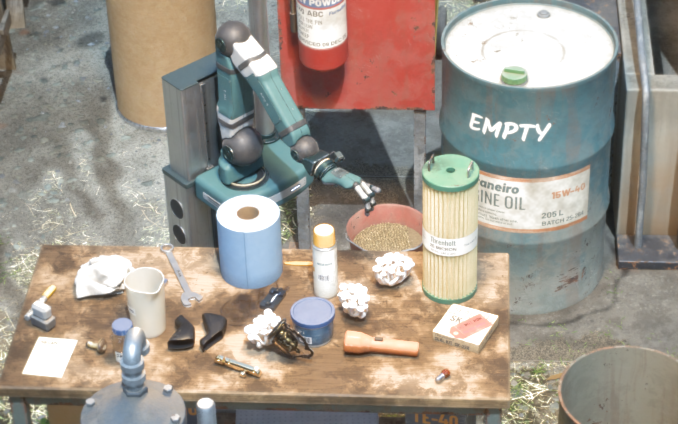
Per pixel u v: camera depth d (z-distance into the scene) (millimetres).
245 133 5313
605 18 6672
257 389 4810
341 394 4788
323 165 5076
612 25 6633
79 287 5106
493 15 6243
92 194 6983
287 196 5432
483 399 4765
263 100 5125
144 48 7096
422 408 4827
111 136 7287
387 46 6104
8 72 7678
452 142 6126
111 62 7721
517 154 5991
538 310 6351
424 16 6031
